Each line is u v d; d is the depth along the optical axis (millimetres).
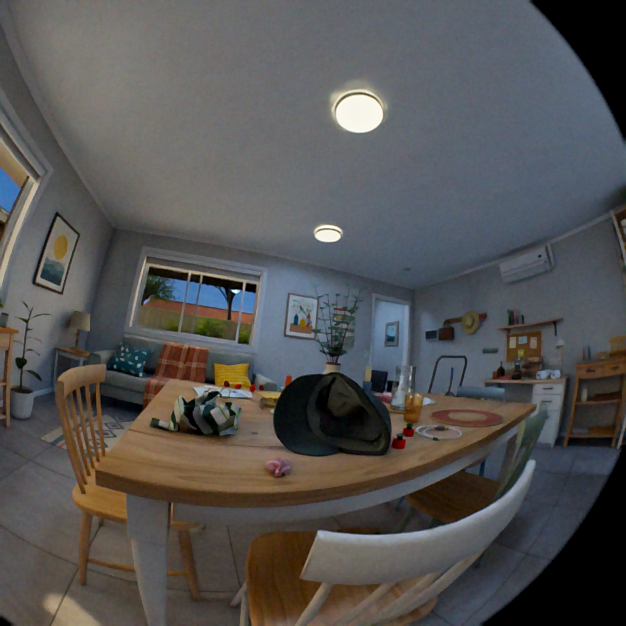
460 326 2908
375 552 102
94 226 2720
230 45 862
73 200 2087
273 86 1123
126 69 975
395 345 4414
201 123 1483
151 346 2840
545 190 889
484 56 390
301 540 396
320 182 1976
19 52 525
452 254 2597
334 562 110
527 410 441
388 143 1349
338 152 1578
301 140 1540
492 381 1746
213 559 585
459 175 1351
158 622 162
